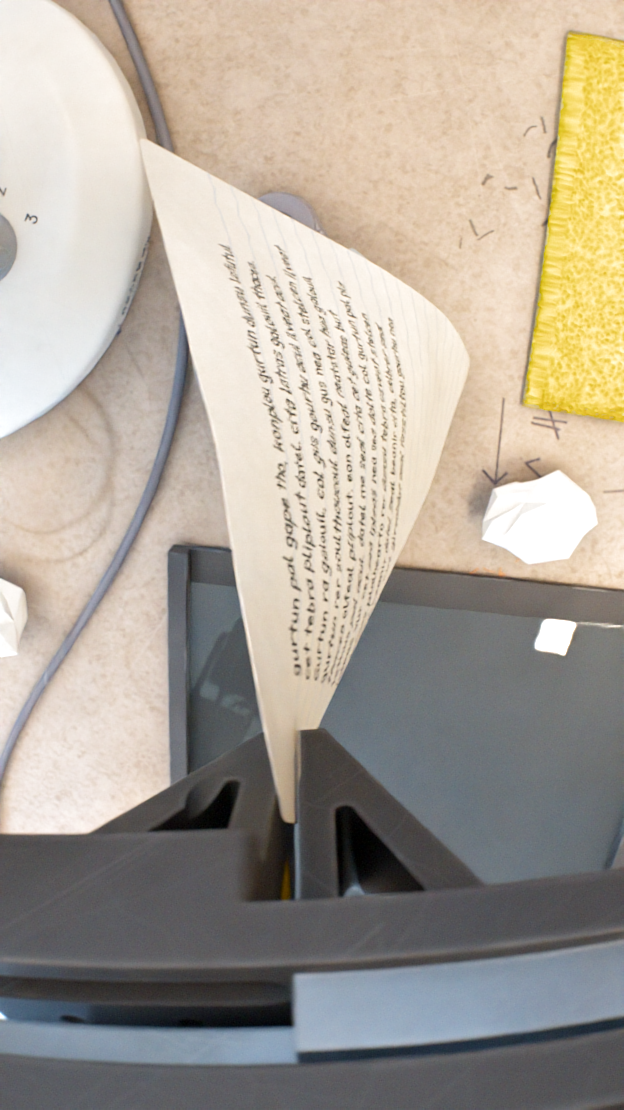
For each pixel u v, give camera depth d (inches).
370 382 7.53
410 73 9.96
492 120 10.10
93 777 15.83
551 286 10.82
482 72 9.81
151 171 6.27
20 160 9.80
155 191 6.12
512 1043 2.55
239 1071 2.39
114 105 9.87
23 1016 3.18
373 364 7.74
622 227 10.27
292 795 4.57
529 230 10.69
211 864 3.09
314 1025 2.60
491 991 2.62
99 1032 2.82
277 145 10.63
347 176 10.71
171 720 14.36
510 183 10.45
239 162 10.80
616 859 14.49
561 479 11.58
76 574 13.93
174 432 12.49
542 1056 2.31
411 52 9.82
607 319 10.86
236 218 6.98
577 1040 2.33
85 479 13.17
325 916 2.86
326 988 2.71
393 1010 2.61
